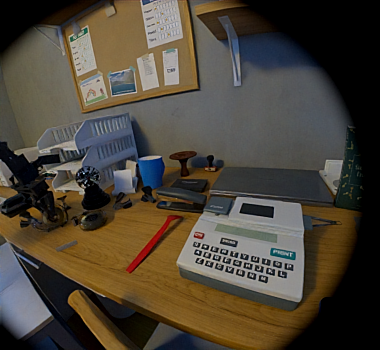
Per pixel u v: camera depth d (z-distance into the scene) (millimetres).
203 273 261
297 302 199
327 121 518
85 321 190
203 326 222
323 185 446
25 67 1057
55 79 982
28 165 421
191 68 635
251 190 490
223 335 206
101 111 933
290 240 258
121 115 783
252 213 320
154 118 813
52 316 365
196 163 815
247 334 201
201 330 218
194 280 280
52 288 868
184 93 705
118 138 778
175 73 673
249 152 689
